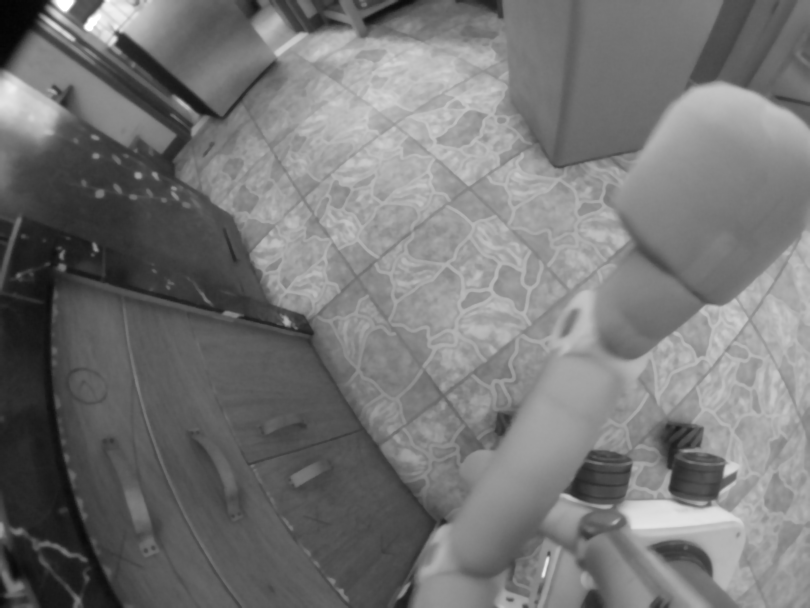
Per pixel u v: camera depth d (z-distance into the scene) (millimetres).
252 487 345
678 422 635
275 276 892
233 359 484
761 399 584
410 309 793
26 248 115
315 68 1049
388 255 824
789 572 439
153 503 197
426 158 847
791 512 494
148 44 487
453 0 983
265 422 450
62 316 176
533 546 661
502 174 797
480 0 952
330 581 329
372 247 837
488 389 733
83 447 150
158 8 383
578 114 555
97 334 227
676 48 345
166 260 487
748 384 600
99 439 174
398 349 785
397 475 746
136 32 388
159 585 140
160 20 442
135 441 220
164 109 965
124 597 99
